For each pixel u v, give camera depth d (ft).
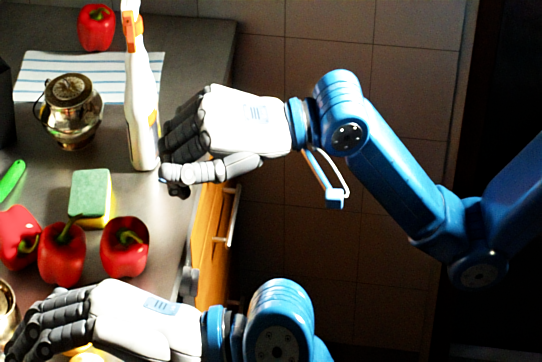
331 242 6.998
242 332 2.981
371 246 6.961
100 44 5.638
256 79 6.239
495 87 10.555
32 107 5.345
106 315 2.936
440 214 4.657
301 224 6.937
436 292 7.165
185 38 5.838
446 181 6.526
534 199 4.501
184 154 3.907
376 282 7.171
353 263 7.090
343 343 7.633
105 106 5.347
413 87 6.092
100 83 5.491
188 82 5.507
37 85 5.481
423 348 7.552
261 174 6.713
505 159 9.668
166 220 4.679
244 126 3.950
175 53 5.721
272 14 5.930
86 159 5.017
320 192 6.729
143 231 4.327
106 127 5.211
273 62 6.140
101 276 4.412
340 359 7.749
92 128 4.969
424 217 4.624
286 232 7.007
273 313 2.868
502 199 4.695
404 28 5.847
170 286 4.365
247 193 6.839
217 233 5.975
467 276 4.953
